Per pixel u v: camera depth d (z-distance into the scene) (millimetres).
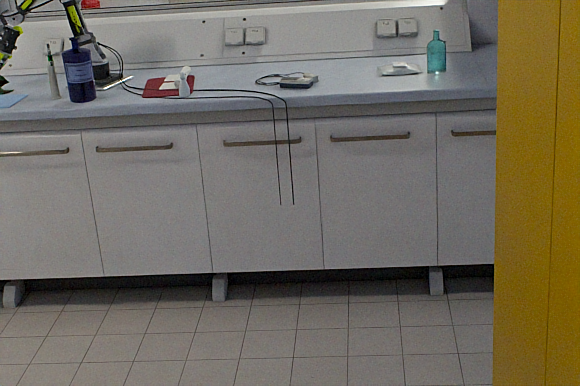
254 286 3874
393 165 3435
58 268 3698
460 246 3544
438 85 3326
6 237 3659
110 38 3968
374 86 3375
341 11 3911
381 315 3570
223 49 3886
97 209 3586
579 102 590
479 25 3859
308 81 3404
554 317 702
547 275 723
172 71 3813
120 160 3500
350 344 3387
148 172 3511
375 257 3586
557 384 700
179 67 3871
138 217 3587
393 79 3448
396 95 3294
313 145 3425
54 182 3553
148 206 3566
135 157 3491
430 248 3555
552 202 694
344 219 3532
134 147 3440
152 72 3821
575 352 632
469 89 3270
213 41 3909
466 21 3830
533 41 743
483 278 3796
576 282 620
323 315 3602
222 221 3570
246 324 3579
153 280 3918
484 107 3334
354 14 3898
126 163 3503
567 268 647
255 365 3299
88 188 3554
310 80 3418
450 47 3782
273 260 3620
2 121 3479
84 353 3460
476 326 3443
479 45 3861
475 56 3690
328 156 3438
